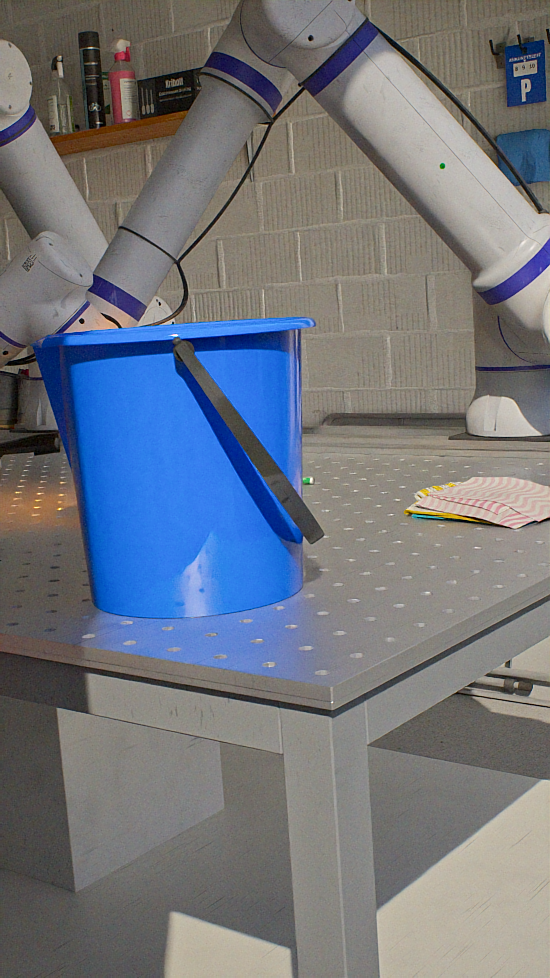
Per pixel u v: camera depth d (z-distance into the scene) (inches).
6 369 183.81
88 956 68.69
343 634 42.25
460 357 137.73
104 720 77.67
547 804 84.50
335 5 66.97
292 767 38.75
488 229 71.49
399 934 68.80
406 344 141.69
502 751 119.53
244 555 45.93
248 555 46.02
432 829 81.90
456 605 45.02
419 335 140.47
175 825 83.48
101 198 166.49
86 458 46.25
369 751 96.59
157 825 82.04
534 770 114.33
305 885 39.25
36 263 66.04
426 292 138.95
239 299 155.14
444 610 44.51
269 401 45.64
